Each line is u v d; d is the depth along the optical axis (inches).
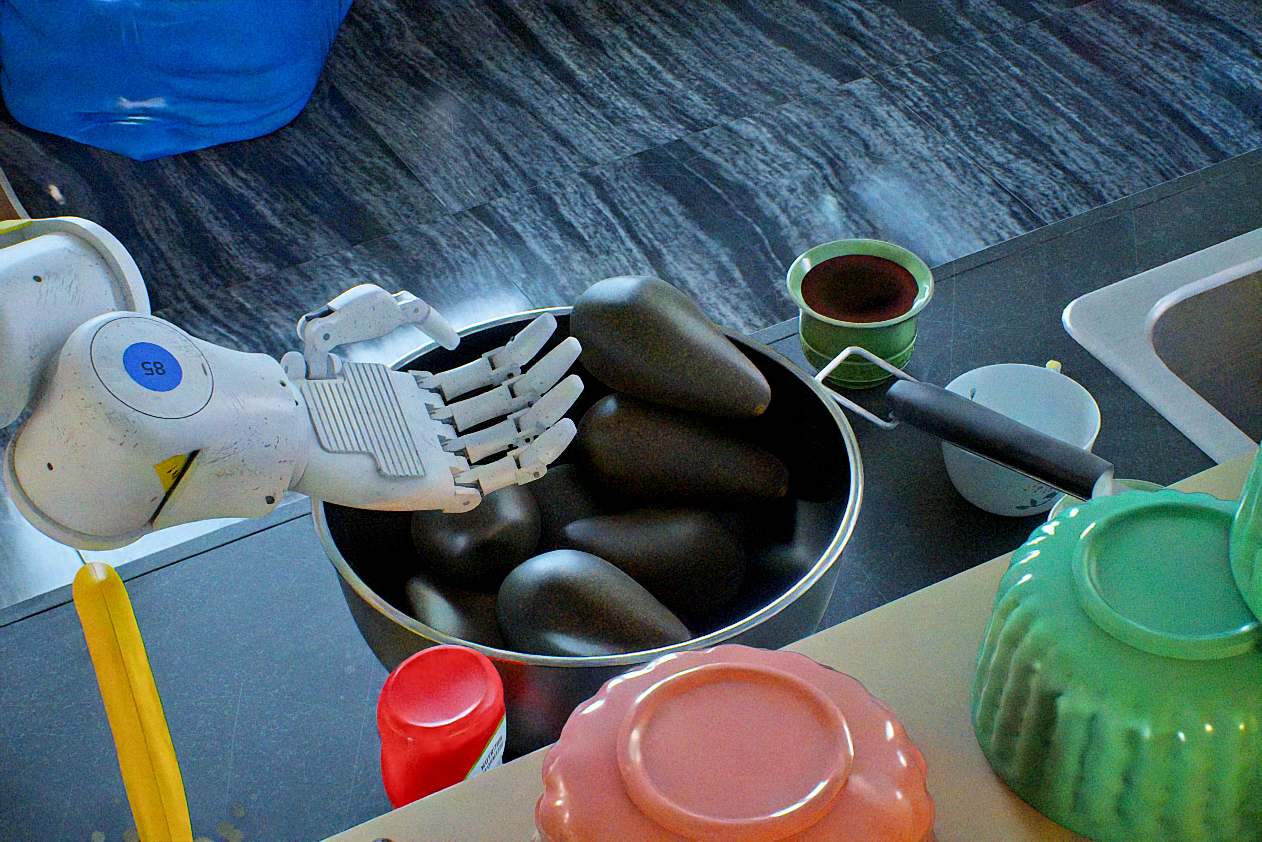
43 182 128.06
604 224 124.35
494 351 53.56
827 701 29.55
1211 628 30.42
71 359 46.80
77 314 48.38
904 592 57.53
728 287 120.32
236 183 127.63
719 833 28.12
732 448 55.43
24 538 108.10
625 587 51.17
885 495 60.01
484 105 132.53
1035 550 31.91
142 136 129.59
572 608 50.77
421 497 51.30
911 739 32.30
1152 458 60.80
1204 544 31.53
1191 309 65.97
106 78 128.73
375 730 54.67
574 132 130.47
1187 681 30.04
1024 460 53.90
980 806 31.44
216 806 53.13
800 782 28.72
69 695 55.64
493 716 46.92
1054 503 58.70
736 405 54.46
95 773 53.90
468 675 47.35
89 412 46.45
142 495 48.06
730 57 135.53
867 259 63.12
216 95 128.75
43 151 130.15
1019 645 31.04
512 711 50.18
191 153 129.73
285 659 56.33
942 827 31.20
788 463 56.38
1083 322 64.66
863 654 33.46
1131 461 60.74
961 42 136.16
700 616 55.78
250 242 123.83
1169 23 137.18
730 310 118.98
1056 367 60.38
